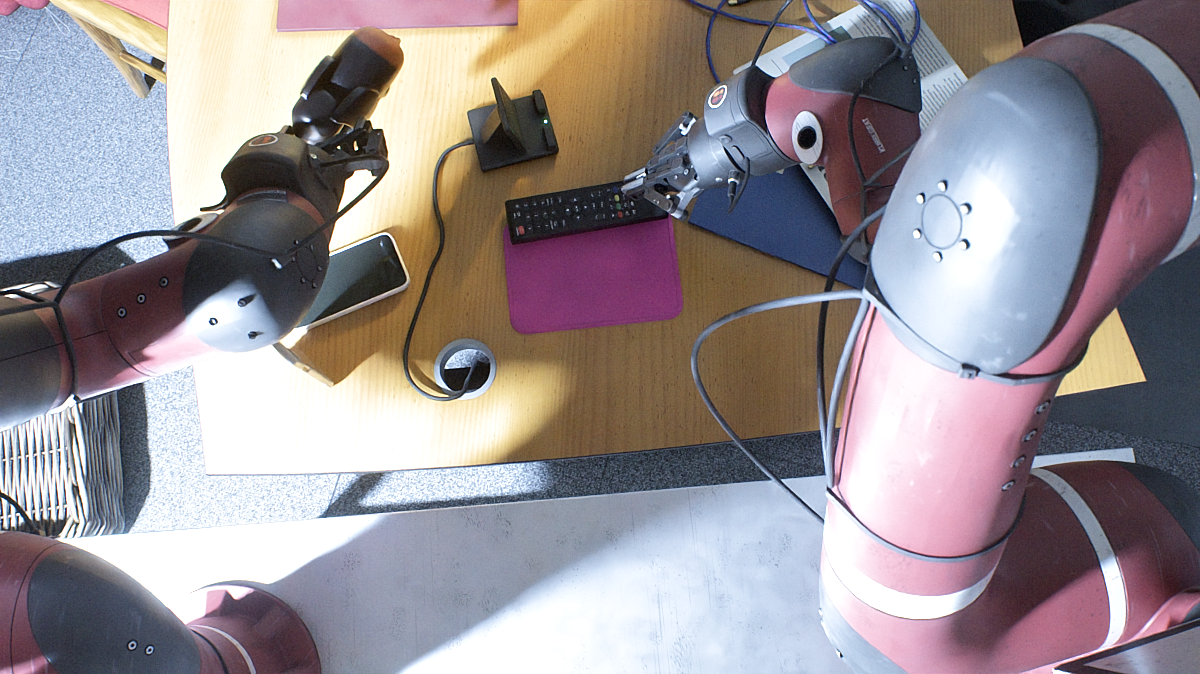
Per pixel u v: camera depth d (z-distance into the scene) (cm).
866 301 40.9
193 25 117.3
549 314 107.8
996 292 34.5
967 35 117.0
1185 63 32.1
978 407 38.7
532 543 98.0
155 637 65.6
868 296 40.4
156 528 174.1
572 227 108.1
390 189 111.7
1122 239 32.6
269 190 69.7
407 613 96.2
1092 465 65.7
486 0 117.4
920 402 40.7
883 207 48.6
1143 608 60.9
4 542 64.0
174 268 62.9
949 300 36.2
